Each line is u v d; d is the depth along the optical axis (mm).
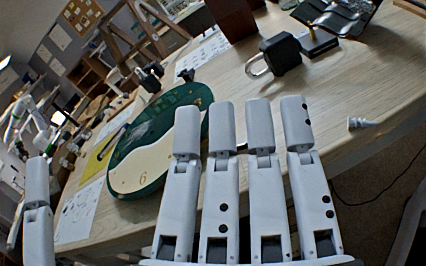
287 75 271
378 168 741
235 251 66
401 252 288
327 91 213
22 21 1543
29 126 2038
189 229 77
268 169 86
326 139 178
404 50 173
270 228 68
